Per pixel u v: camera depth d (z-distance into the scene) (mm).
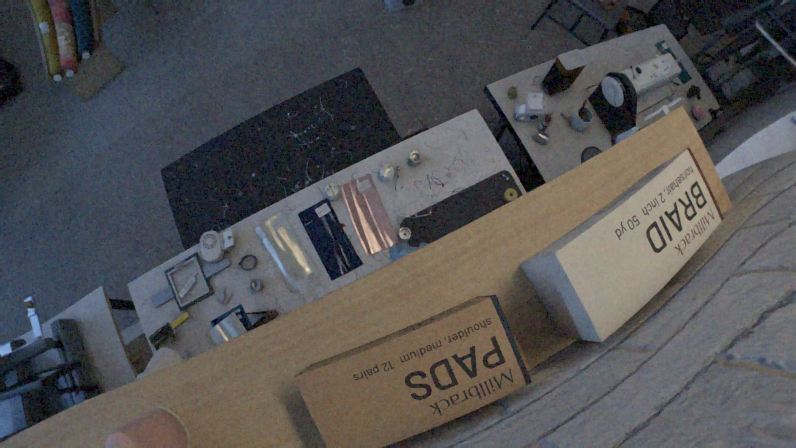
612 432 169
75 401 1064
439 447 289
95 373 1198
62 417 347
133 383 361
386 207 1311
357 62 2307
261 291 1259
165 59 2355
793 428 106
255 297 1255
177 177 2172
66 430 344
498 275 386
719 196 400
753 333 156
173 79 2316
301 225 1301
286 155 2188
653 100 1440
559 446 192
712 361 160
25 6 2562
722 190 402
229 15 2412
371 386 300
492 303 312
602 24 1879
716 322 193
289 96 2266
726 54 2014
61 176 2201
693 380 157
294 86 2279
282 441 353
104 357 1218
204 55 2346
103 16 2442
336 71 2296
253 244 1290
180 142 2222
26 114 2325
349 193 1318
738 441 109
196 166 2183
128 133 2246
